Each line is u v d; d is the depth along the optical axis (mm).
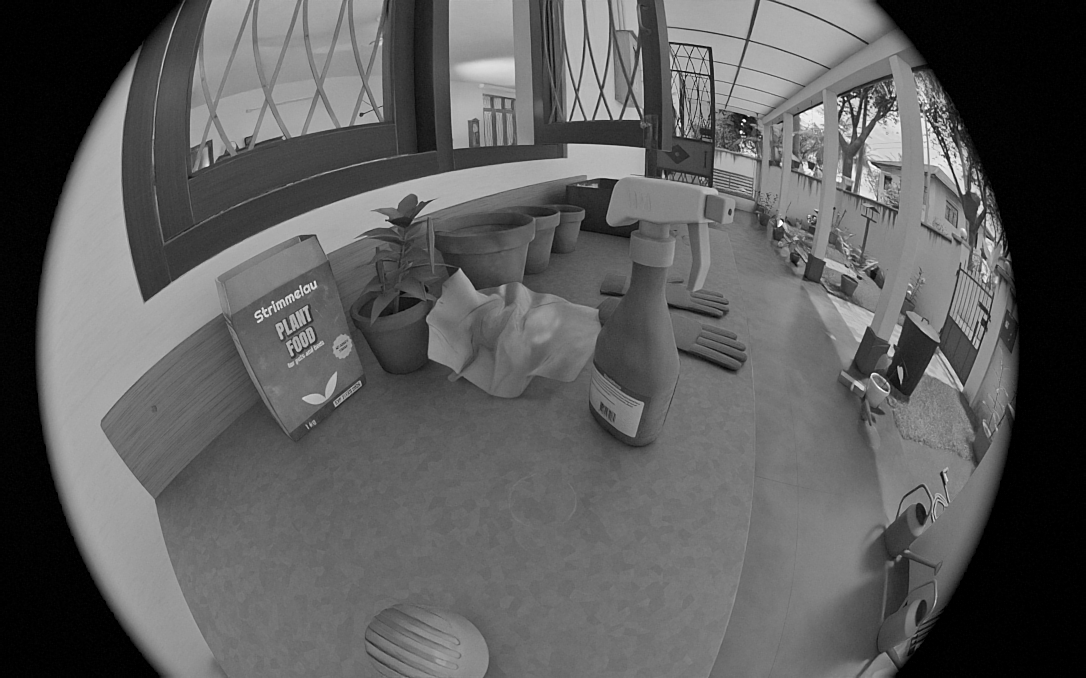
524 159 832
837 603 459
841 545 652
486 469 278
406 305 406
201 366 254
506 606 176
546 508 244
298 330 273
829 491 878
